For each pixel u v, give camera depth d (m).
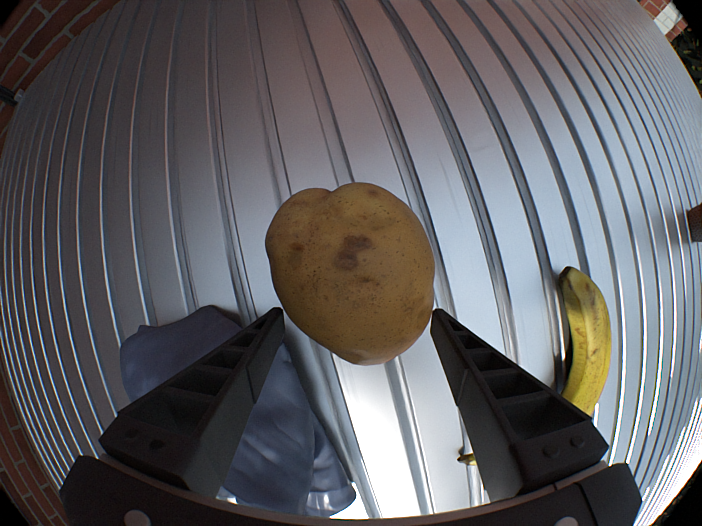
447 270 0.173
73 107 0.203
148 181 0.186
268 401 0.144
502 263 0.172
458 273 0.172
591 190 0.172
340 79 0.185
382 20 0.188
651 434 0.146
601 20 0.187
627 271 0.165
